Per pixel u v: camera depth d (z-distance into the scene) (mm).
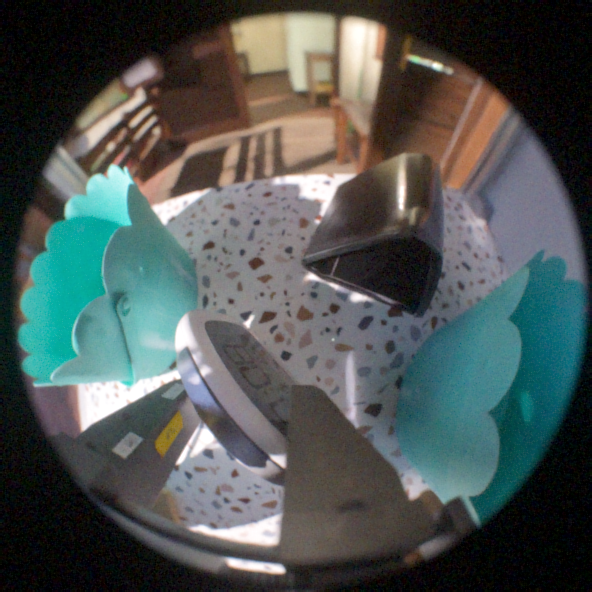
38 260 89
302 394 92
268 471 71
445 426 76
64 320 123
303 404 84
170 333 149
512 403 127
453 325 125
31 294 81
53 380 51
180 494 127
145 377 156
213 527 113
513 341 51
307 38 1084
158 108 792
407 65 279
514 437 98
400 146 633
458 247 200
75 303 146
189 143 1654
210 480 137
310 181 235
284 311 186
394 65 287
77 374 67
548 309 88
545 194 92
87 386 163
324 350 174
